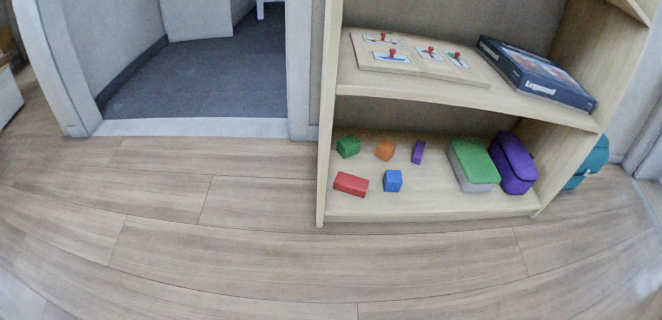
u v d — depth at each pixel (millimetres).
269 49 1536
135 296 507
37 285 419
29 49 543
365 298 573
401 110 835
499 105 412
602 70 397
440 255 654
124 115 1035
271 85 1217
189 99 1123
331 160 777
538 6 514
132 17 1204
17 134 918
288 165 863
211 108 1074
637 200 779
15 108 1052
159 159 849
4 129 956
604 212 737
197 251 628
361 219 713
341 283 600
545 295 531
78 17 757
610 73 368
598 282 513
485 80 452
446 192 710
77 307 431
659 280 387
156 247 617
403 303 563
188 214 705
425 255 655
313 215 735
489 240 683
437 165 785
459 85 441
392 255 656
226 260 620
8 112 973
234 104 1097
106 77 1093
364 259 647
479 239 687
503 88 464
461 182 739
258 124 1004
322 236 690
